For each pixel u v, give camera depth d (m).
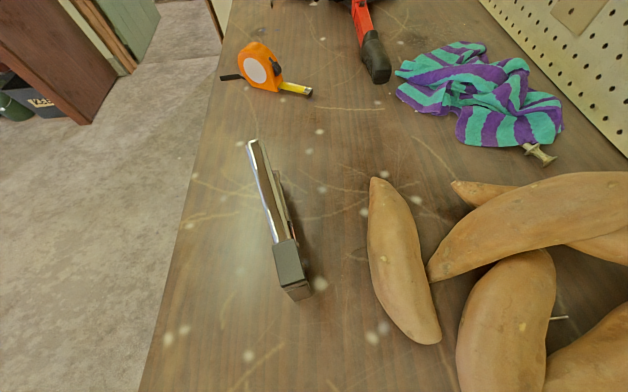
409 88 0.428
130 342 1.111
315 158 0.371
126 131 1.852
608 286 0.253
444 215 0.306
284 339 0.253
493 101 0.356
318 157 0.371
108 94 2.115
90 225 1.450
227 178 0.366
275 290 0.279
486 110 0.356
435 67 0.401
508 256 0.249
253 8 0.647
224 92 0.474
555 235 0.212
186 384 0.241
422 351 0.237
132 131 1.846
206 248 0.312
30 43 1.590
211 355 0.252
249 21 0.613
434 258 0.260
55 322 1.188
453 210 0.308
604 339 0.203
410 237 0.240
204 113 1.878
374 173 0.347
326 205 0.328
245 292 0.280
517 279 0.218
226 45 0.564
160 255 1.313
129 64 2.224
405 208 0.264
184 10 2.835
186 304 0.279
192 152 1.679
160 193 1.525
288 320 0.262
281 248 0.219
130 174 1.628
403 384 0.226
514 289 0.212
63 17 1.813
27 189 1.636
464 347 0.204
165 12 2.846
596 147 0.336
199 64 2.236
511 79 0.348
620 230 0.224
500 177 0.326
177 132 1.796
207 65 2.216
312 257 0.294
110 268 1.301
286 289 0.214
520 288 0.211
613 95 0.328
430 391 0.222
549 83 0.406
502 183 0.321
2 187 1.662
